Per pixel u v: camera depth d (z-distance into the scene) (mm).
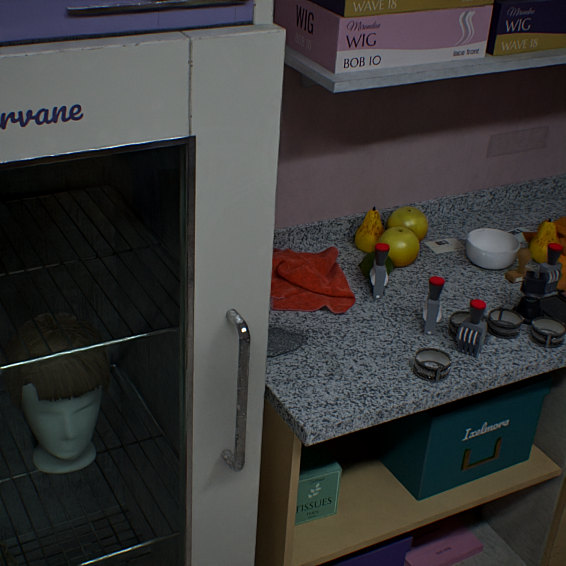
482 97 2217
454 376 1742
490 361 1791
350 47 1647
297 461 1664
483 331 1760
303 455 1912
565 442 2081
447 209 2313
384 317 1907
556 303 1986
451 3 1705
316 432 1590
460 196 2317
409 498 1999
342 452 2116
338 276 1996
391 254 2051
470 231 2264
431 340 1843
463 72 1746
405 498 1998
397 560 2064
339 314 1908
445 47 1742
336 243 2174
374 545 2010
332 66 1660
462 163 2290
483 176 2345
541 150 2399
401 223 2143
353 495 1998
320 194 2127
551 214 2371
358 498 1990
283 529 1753
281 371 1727
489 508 2386
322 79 1655
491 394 1945
